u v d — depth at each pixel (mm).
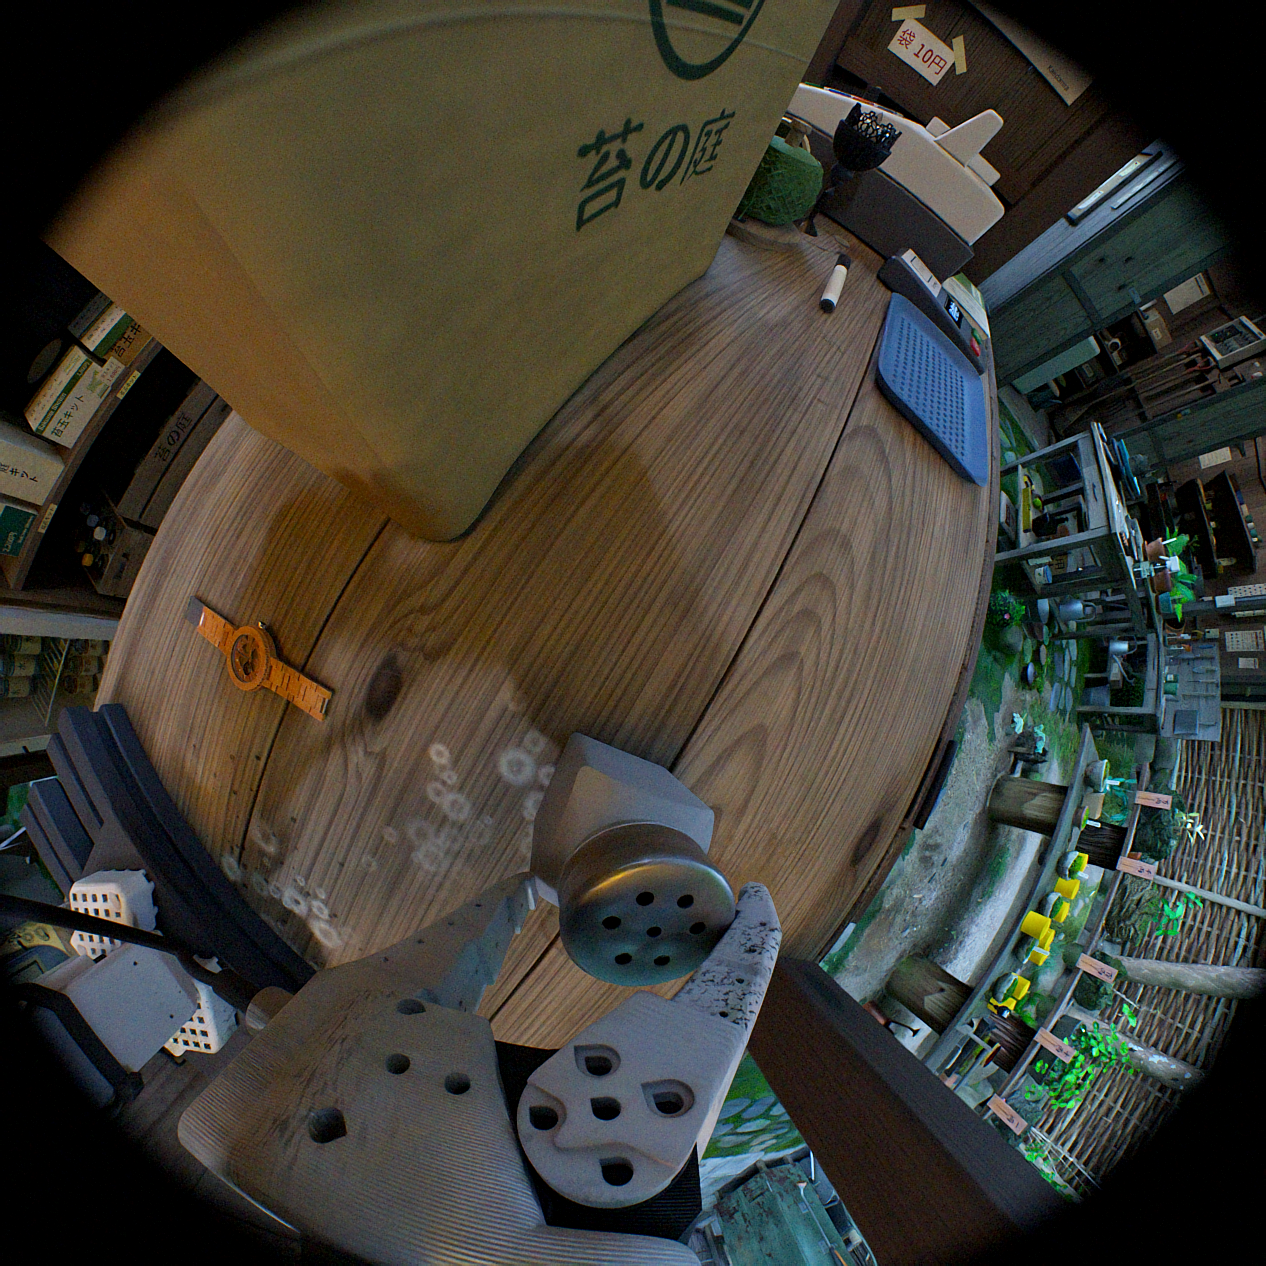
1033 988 1183
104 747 75
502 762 154
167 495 522
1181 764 1117
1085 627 1848
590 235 77
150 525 501
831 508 199
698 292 196
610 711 166
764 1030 128
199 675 119
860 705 194
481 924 69
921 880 1223
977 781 1332
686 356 188
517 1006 142
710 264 185
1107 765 815
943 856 1264
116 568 426
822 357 212
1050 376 1525
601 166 52
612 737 165
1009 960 761
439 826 146
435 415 82
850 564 199
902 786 199
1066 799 880
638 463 176
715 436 186
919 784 204
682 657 174
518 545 163
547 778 158
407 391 66
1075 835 899
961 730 1302
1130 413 1112
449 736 151
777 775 180
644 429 178
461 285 57
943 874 1266
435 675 152
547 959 149
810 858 182
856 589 198
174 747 110
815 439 201
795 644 187
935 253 218
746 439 190
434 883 142
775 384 199
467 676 154
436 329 60
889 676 200
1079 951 1090
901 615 206
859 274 247
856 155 131
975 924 1358
